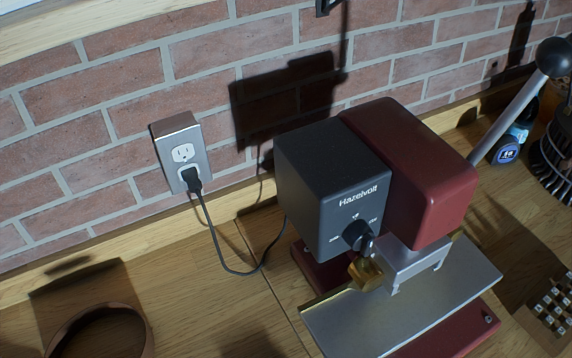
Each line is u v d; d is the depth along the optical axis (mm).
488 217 747
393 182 446
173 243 722
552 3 854
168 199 676
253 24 547
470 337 541
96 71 475
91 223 625
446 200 408
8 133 459
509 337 568
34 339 573
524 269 657
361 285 496
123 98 521
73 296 637
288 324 607
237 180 729
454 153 437
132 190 627
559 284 604
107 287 653
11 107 441
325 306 575
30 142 483
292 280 664
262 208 780
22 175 504
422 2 664
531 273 649
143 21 466
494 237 711
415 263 500
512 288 631
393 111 495
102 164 566
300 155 454
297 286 656
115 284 657
